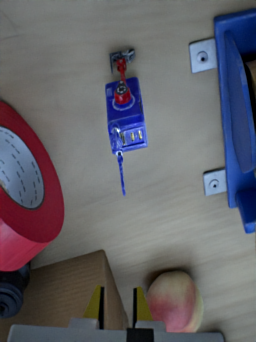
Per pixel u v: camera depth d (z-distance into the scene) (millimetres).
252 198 629
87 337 225
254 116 499
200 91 575
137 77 559
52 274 686
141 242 692
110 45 536
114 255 701
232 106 556
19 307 615
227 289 762
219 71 551
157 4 516
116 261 708
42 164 563
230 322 807
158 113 586
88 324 245
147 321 248
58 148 600
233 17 519
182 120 594
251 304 788
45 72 546
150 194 649
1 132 535
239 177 631
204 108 588
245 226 607
